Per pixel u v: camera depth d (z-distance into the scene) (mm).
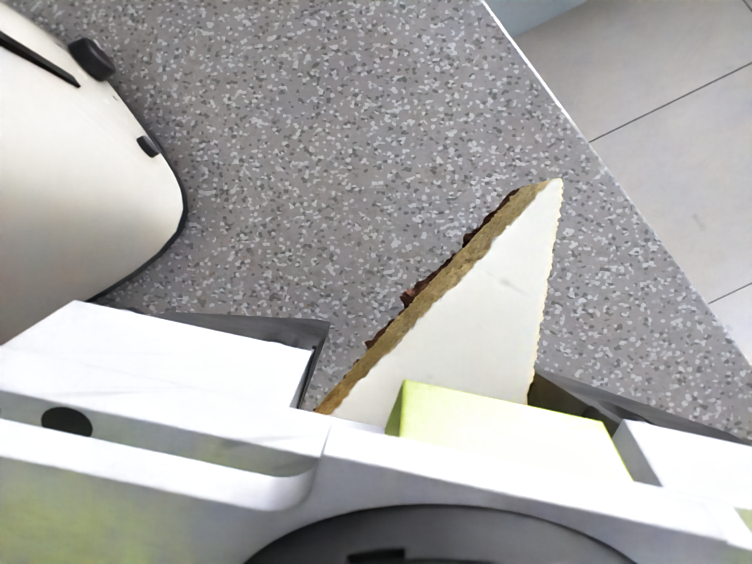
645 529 64
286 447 76
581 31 1228
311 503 66
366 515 64
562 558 59
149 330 99
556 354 317
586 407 122
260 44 334
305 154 330
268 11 334
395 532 61
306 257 328
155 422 76
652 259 315
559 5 1033
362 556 59
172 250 333
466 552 58
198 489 67
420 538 60
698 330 312
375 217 326
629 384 314
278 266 328
